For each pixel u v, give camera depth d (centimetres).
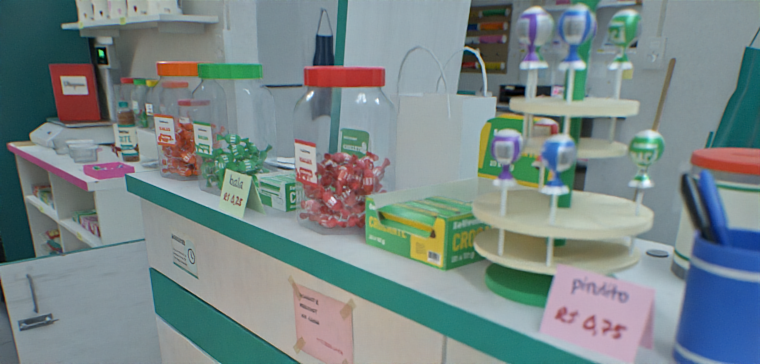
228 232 83.2
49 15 287.5
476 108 79.0
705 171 41.8
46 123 279.2
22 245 308.7
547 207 54.7
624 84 548.1
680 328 42.3
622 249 55.0
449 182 76.0
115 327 205.4
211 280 96.3
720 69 229.0
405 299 57.7
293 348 80.9
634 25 48.7
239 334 93.0
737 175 52.9
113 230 205.9
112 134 272.9
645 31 246.5
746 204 53.1
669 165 251.6
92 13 267.6
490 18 637.4
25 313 185.9
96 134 268.7
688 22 233.6
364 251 67.4
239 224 80.1
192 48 229.7
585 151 48.6
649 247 69.7
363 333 67.7
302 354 79.5
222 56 208.0
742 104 221.8
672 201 254.2
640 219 50.9
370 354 67.7
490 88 660.6
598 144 52.6
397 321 62.6
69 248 252.6
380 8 125.6
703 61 232.8
